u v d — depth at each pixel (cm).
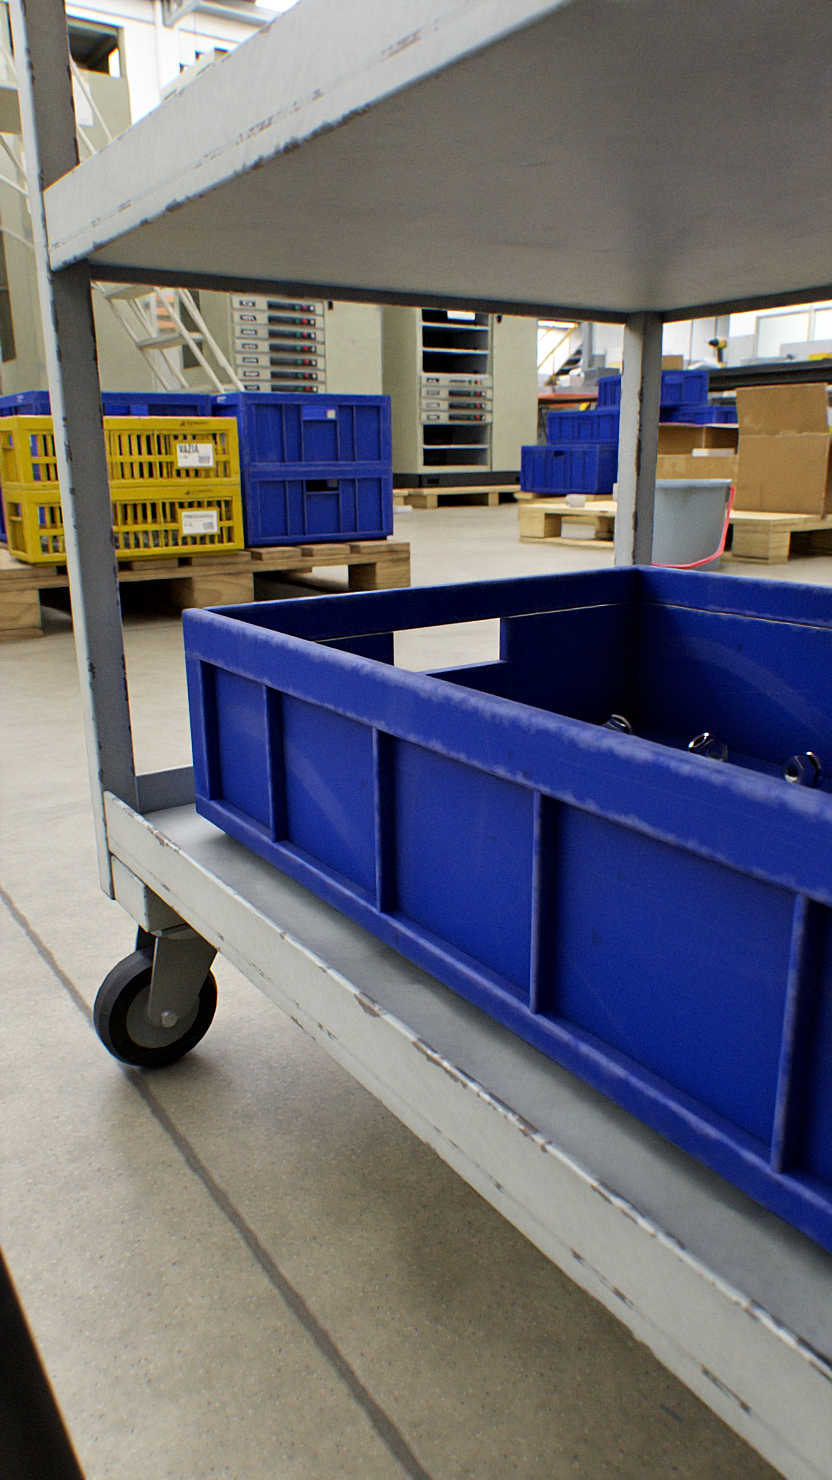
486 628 214.7
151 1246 48.2
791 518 325.5
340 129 31.9
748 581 67.0
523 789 35.1
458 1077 31.9
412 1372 41.5
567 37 25.0
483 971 38.4
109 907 84.4
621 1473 37.3
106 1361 42.1
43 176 50.5
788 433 340.3
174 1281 46.2
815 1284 26.9
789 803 25.2
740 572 306.5
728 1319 23.7
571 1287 45.6
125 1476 37.4
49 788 114.7
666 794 28.6
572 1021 35.0
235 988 71.4
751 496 355.6
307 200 40.9
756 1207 29.6
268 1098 59.2
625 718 70.2
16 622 205.7
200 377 618.3
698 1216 29.3
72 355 53.0
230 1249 48.0
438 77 25.3
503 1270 46.6
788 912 26.8
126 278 55.3
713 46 25.6
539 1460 37.8
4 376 579.1
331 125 29.1
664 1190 30.4
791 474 342.4
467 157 35.1
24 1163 54.0
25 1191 51.9
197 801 59.0
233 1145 55.2
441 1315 44.2
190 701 57.5
